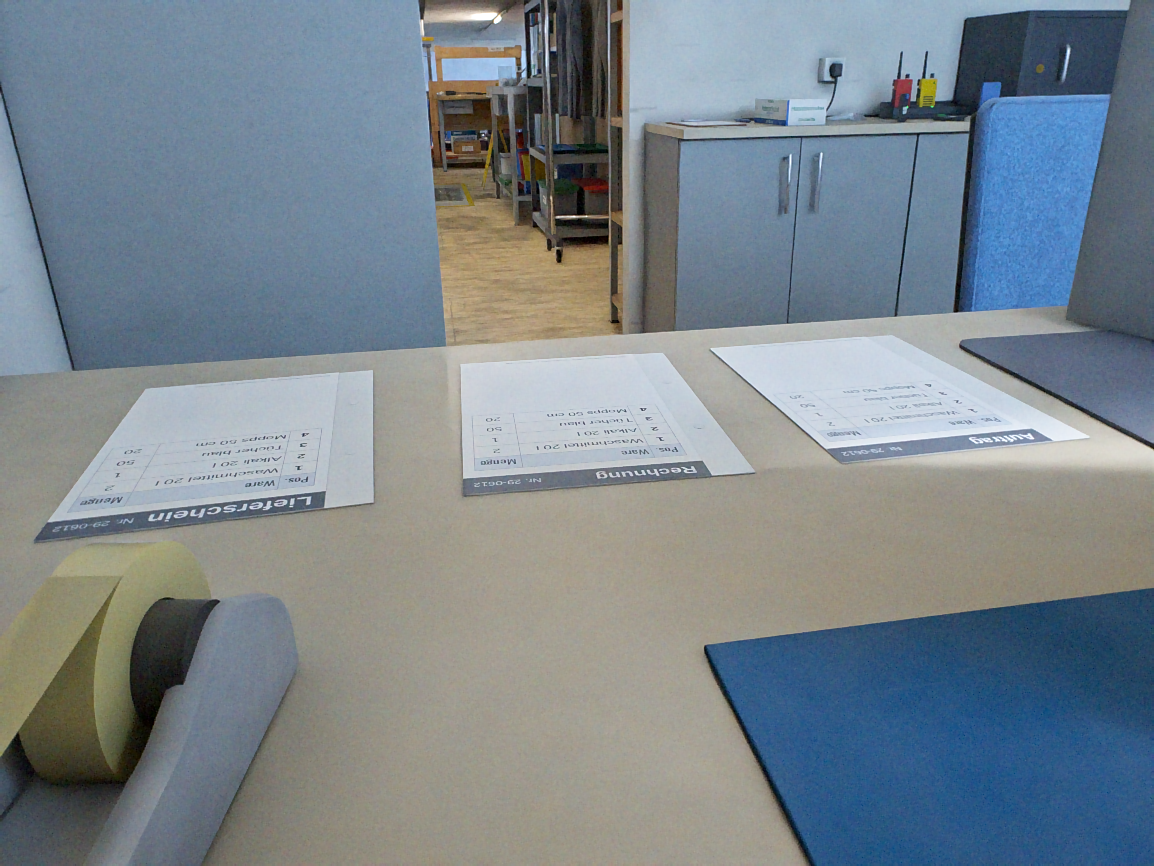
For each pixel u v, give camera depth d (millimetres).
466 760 253
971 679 279
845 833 223
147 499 414
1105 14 2538
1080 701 268
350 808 237
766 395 536
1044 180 1230
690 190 2442
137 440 484
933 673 282
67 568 221
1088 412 500
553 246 5115
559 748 257
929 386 547
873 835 222
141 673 221
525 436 480
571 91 4329
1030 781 238
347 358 627
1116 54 2593
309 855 223
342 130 702
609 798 239
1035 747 250
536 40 7875
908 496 407
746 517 390
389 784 245
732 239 2519
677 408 518
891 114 2673
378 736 263
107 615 211
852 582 339
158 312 730
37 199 681
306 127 697
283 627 277
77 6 638
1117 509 392
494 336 3348
